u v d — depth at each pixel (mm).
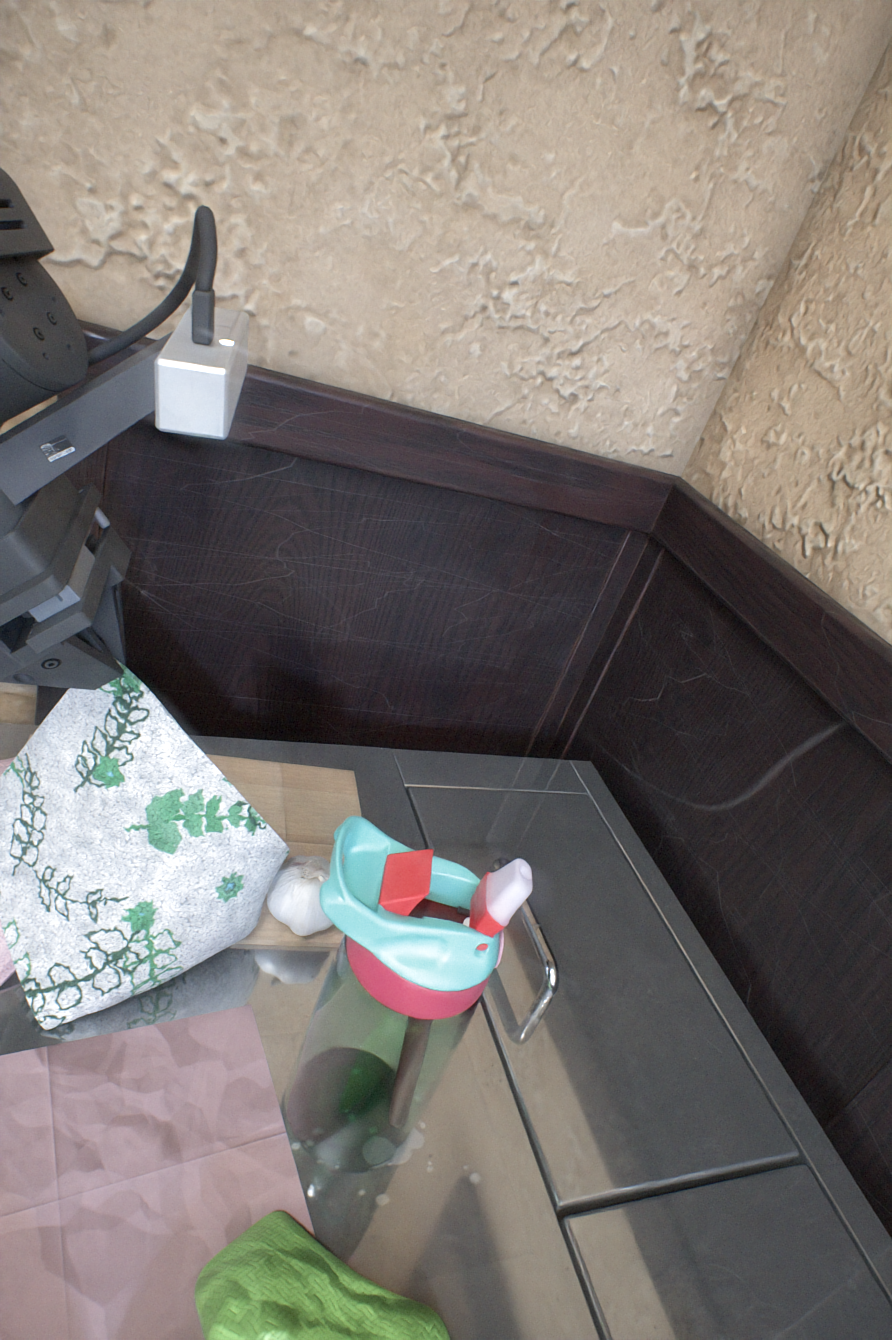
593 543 755
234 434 586
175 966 436
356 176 533
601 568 775
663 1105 496
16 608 315
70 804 416
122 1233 353
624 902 637
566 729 867
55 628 323
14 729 575
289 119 505
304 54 488
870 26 575
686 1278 416
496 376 641
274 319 568
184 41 468
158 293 538
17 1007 418
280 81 492
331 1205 390
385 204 548
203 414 289
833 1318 424
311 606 703
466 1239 398
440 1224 399
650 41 539
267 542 656
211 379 282
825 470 601
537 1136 452
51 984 416
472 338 618
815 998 559
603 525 747
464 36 507
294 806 599
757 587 625
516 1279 391
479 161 550
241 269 544
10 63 452
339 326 584
